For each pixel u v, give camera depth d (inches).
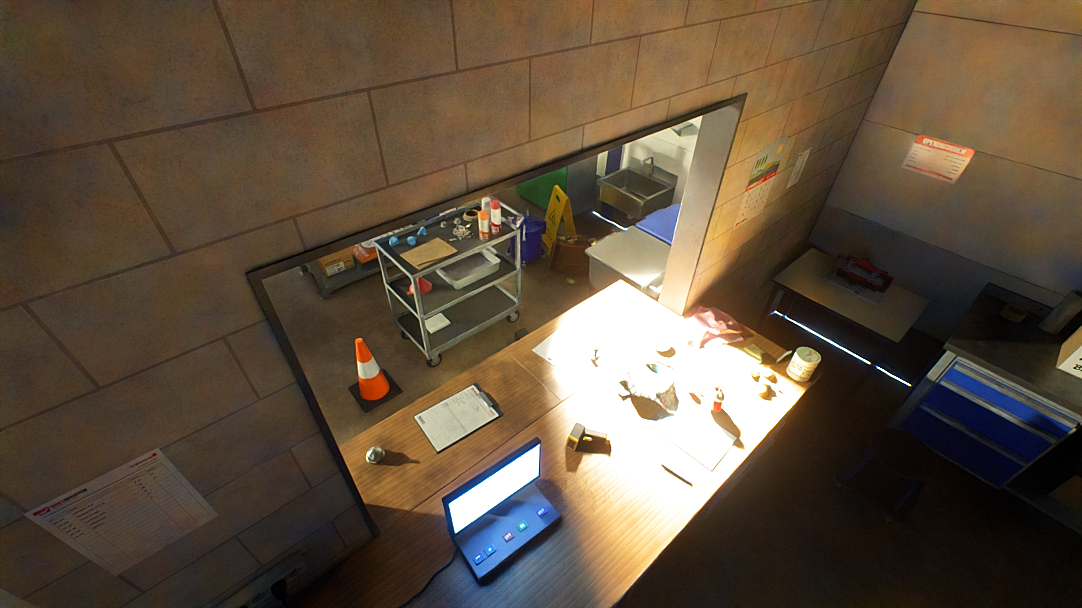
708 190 84.82
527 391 86.27
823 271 131.12
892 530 106.58
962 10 98.70
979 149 105.82
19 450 31.91
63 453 33.84
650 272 117.00
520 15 40.63
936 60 104.93
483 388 86.51
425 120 39.63
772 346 96.76
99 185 27.82
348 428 122.69
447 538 66.33
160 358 35.01
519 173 49.85
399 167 40.20
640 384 84.50
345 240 39.99
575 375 89.46
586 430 78.13
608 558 64.92
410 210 43.10
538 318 156.45
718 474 74.87
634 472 74.73
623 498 71.45
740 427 81.66
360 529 63.04
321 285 157.60
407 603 59.90
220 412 40.53
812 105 93.36
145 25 25.76
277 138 32.86
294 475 50.04
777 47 72.73
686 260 95.34
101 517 38.08
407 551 64.88
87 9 24.08
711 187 84.11
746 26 64.27
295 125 33.20
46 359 30.36
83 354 31.59
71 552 37.93
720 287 111.38
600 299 106.50
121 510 38.93
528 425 80.78
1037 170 100.38
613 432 80.19
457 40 37.99
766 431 81.20
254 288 36.85
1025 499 106.27
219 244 33.79
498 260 138.91
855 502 111.33
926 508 110.71
